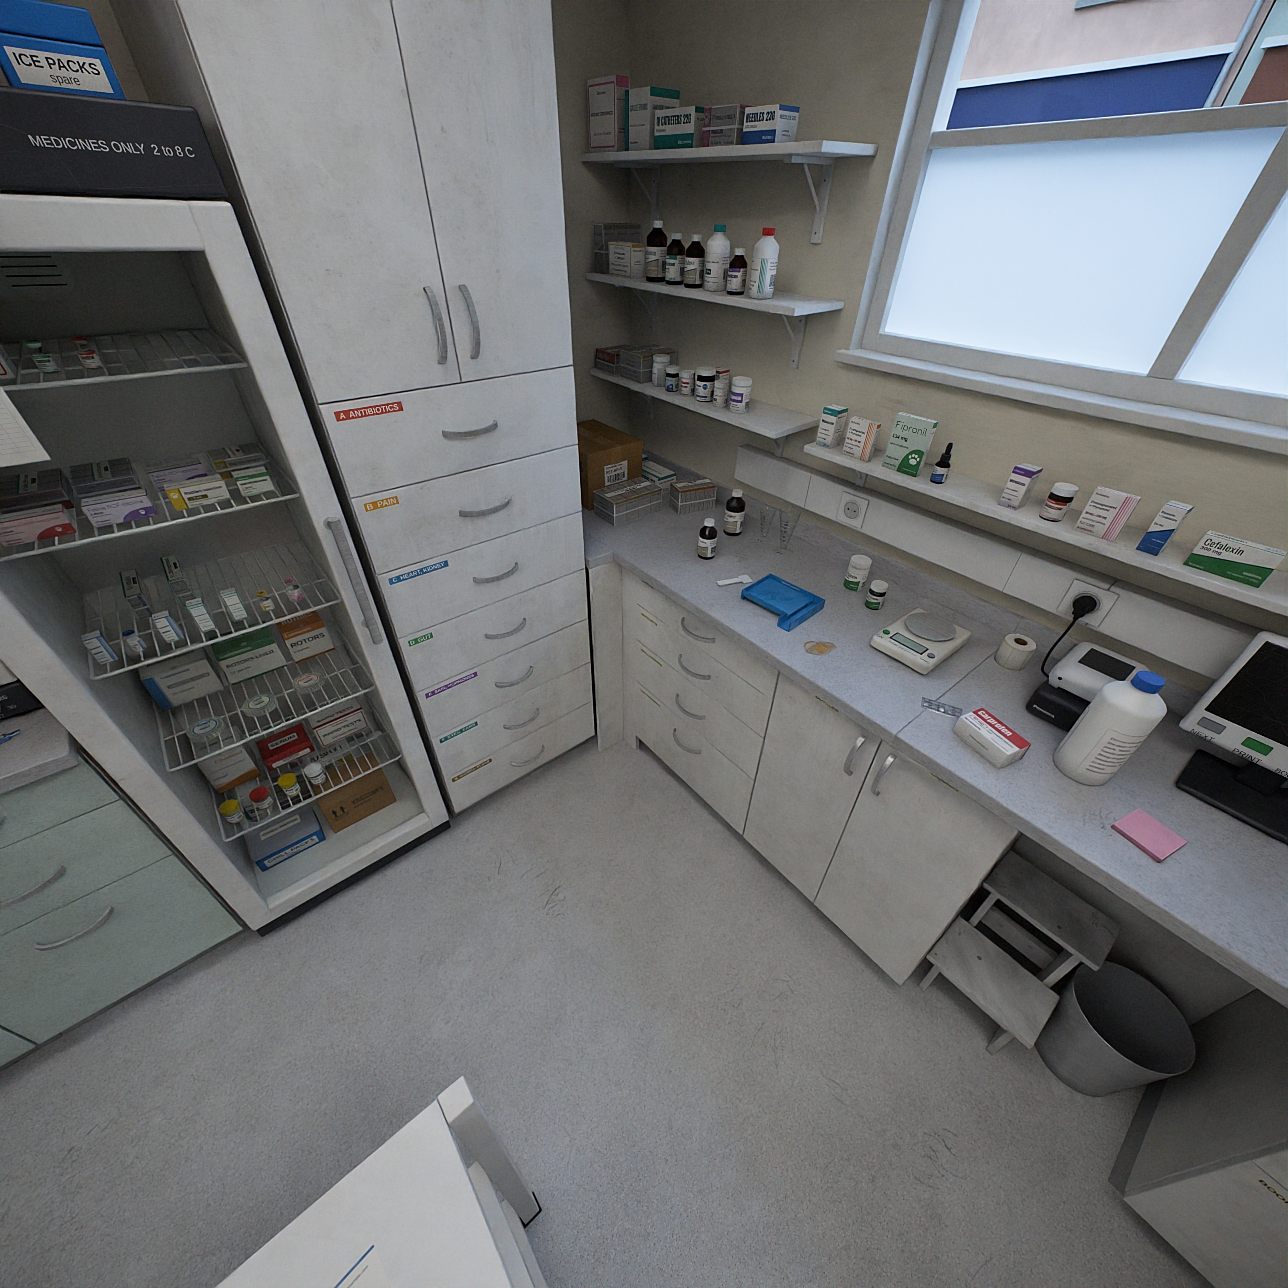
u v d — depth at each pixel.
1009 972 1.469
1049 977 1.433
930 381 1.336
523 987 1.600
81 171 0.781
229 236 0.895
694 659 1.685
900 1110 1.405
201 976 1.619
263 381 1.008
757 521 1.929
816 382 1.592
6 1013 1.320
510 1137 1.352
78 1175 1.306
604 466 1.916
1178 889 0.916
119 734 1.146
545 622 1.742
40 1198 1.279
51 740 1.123
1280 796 1.044
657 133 1.484
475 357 1.209
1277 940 0.858
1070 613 1.275
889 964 1.526
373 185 0.979
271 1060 1.467
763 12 1.345
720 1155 1.333
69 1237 1.233
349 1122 1.372
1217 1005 1.392
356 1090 1.419
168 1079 1.437
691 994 1.593
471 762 1.845
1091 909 1.399
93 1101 1.405
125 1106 1.397
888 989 1.613
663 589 1.619
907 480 1.354
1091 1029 1.310
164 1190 1.285
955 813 1.160
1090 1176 1.325
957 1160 1.337
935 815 1.202
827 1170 1.318
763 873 1.878
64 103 0.749
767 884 1.849
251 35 0.821
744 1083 1.438
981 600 1.455
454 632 1.544
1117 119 1.022
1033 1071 1.474
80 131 0.766
